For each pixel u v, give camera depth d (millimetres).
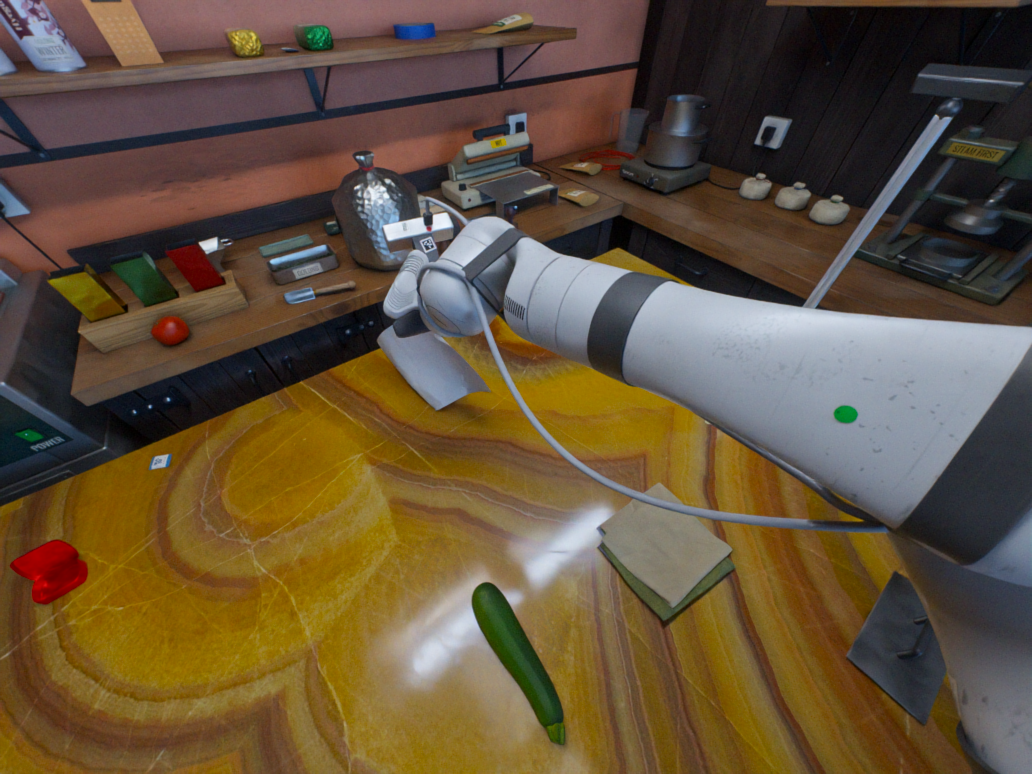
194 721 484
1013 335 122
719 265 1178
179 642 543
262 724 480
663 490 677
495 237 300
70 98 866
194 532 652
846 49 1127
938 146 1063
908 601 551
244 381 962
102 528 661
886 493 138
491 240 302
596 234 1389
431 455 747
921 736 461
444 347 738
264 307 934
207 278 871
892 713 475
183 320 873
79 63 710
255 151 1098
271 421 815
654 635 534
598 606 560
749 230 1156
